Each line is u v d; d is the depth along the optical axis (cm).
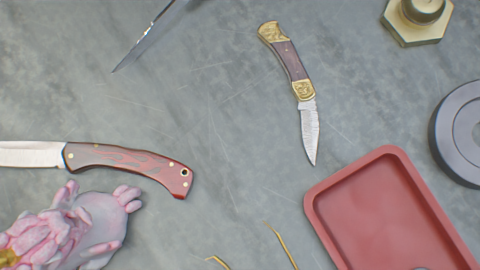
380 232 47.9
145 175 48.0
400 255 47.5
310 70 51.0
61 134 50.2
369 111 50.2
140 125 50.3
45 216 39.2
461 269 47.1
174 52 51.5
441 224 46.2
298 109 49.6
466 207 48.5
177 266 47.9
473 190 48.8
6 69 51.4
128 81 51.1
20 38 52.0
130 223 48.7
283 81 50.8
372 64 51.0
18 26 52.2
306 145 49.1
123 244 48.4
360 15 51.9
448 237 46.3
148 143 50.0
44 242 38.6
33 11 52.4
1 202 49.2
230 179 49.3
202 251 48.1
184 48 51.6
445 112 48.1
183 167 48.0
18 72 51.4
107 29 52.0
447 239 46.8
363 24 51.7
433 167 49.2
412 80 50.7
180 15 52.2
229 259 48.0
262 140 49.9
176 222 48.6
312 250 48.0
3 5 52.6
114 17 52.2
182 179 47.9
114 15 52.3
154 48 51.6
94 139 50.1
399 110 50.2
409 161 47.1
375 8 52.0
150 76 51.1
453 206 48.5
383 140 49.7
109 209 45.8
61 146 49.1
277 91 50.7
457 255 46.7
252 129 50.1
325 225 48.0
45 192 49.3
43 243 38.6
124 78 51.1
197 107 50.5
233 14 52.1
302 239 48.2
